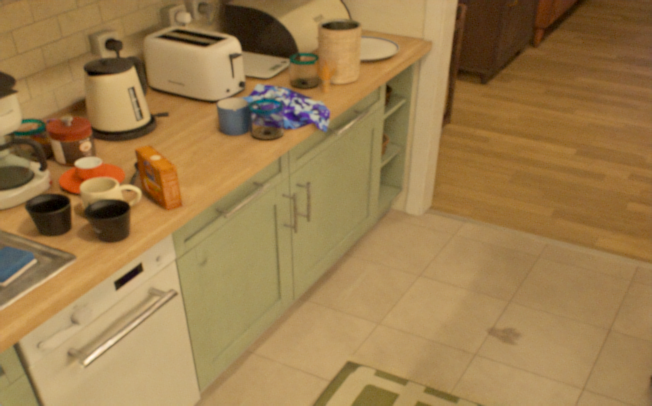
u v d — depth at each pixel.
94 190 1.675
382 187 3.106
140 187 1.777
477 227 3.085
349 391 2.306
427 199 3.155
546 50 4.835
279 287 2.378
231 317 2.175
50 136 1.823
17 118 1.618
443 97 2.857
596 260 2.885
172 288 1.821
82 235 1.605
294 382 2.346
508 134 3.810
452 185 3.377
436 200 3.268
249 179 1.980
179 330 1.920
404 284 2.765
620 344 2.484
